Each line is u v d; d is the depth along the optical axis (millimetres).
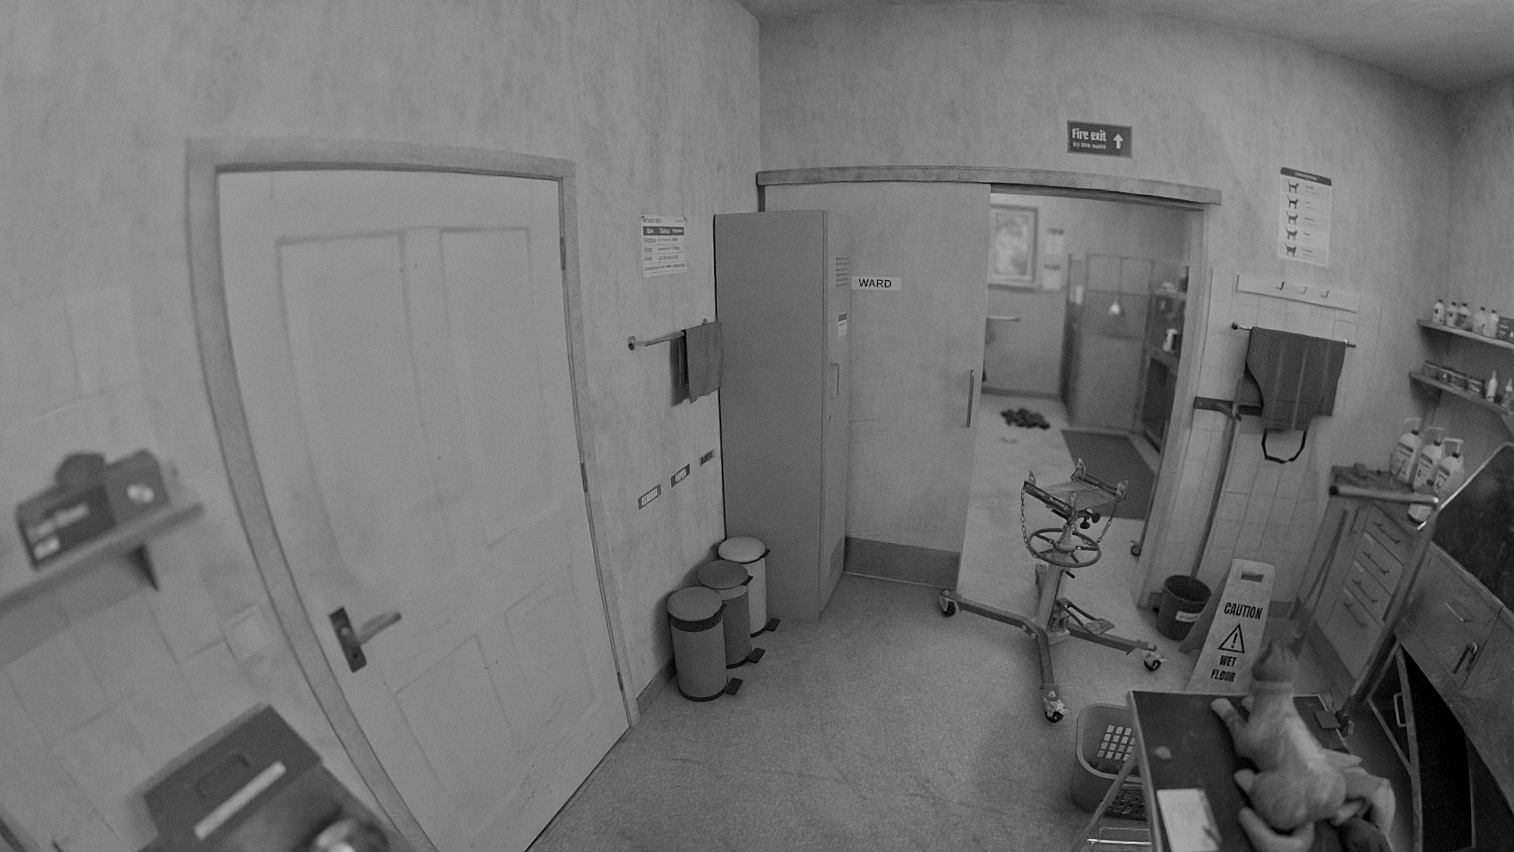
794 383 2272
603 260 1577
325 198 752
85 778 292
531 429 1385
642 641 1984
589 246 1507
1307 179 1661
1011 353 6662
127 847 319
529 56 1136
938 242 2344
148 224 447
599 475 1677
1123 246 5782
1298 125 1601
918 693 2101
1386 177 1462
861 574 2968
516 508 1352
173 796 396
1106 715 1603
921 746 1828
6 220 209
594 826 1476
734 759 1796
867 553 2917
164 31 358
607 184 1535
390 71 801
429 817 1019
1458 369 1386
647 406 1901
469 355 1161
